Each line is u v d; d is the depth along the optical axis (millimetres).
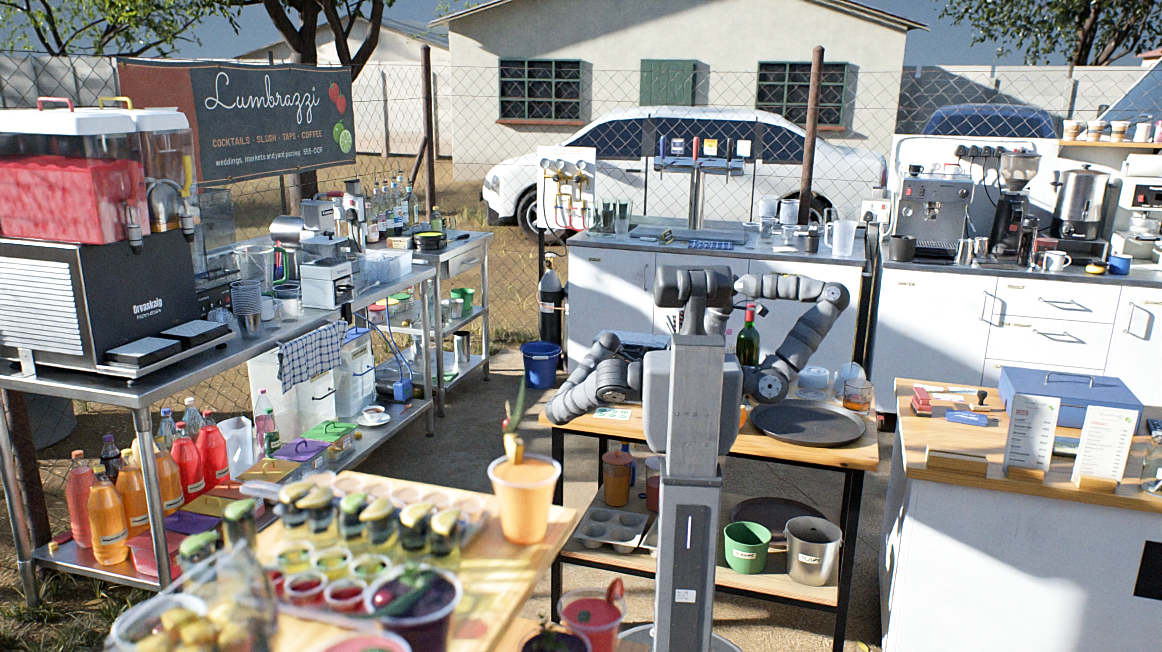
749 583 2485
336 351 3132
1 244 2402
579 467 3885
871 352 4402
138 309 2541
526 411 4528
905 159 4457
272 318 3087
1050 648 2249
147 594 2826
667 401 1966
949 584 2285
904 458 2288
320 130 4139
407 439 4158
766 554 2537
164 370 2543
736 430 1976
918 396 2542
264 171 3773
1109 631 2190
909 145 4433
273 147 3818
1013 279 3888
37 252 2369
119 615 2744
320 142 4147
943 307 4013
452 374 4583
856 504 2313
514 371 5142
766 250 4268
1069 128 4113
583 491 3660
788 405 2594
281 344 2882
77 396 2406
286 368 2881
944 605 2305
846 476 2850
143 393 2359
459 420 4397
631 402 2591
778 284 2070
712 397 1857
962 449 2218
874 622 2804
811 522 2570
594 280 4509
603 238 4527
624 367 2040
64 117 2232
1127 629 2175
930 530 2260
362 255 3965
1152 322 3766
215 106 3457
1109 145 4052
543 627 1067
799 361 2008
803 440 2342
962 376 4073
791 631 2751
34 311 2431
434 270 3971
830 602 2416
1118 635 2186
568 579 3017
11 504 2660
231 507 1032
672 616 2005
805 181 4731
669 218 4932
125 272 2482
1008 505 2180
